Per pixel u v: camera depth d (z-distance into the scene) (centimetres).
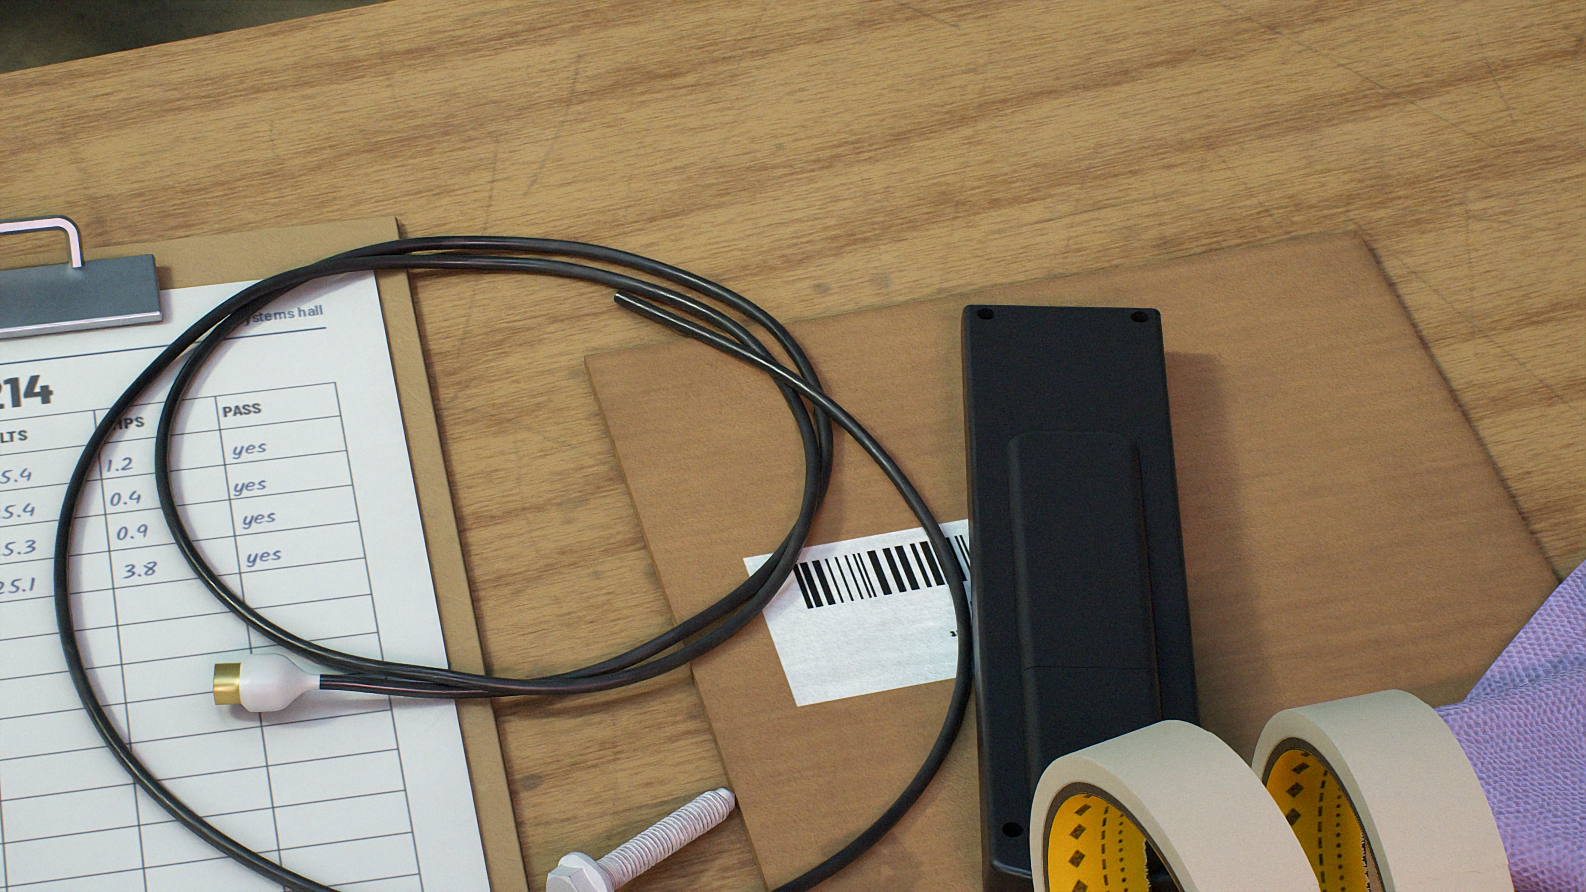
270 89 110.1
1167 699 91.3
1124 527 95.0
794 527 97.2
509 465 99.6
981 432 97.9
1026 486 96.1
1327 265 105.3
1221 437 100.4
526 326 103.3
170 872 89.3
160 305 102.5
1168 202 107.6
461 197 107.0
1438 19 113.7
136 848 89.8
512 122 109.3
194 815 90.0
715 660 94.4
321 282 103.8
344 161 108.0
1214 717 93.5
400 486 98.4
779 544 97.3
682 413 100.6
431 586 95.9
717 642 94.5
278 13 242.8
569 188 107.4
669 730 93.3
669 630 94.7
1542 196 108.1
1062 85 111.1
